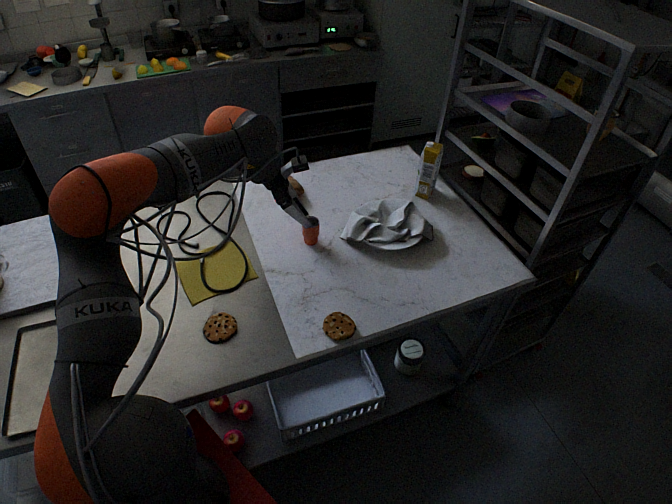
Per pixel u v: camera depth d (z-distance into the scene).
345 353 1.020
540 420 1.776
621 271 2.485
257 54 2.387
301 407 1.557
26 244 1.169
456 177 1.676
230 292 1.107
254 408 1.549
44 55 2.255
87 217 0.641
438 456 1.655
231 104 2.448
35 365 0.907
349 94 2.954
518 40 3.767
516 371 1.957
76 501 0.526
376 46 2.616
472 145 1.539
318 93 2.903
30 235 1.197
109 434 0.550
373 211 1.317
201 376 0.924
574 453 1.664
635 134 3.234
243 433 1.476
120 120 2.258
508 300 1.278
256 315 1.057
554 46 1.462
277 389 1.606
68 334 0.598
